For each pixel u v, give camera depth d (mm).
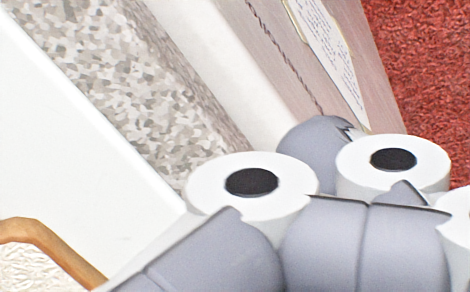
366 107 769
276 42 585
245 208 193
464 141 1555
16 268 458
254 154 208
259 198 195
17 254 454
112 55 431
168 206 463
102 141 442
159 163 461
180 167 463
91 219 463
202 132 455
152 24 449
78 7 418
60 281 464
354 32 922
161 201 461
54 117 434
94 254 474
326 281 191
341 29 855
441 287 187
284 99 531
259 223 190
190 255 181
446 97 1511
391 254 188
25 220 457
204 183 200
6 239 449
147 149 457
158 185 458
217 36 495
